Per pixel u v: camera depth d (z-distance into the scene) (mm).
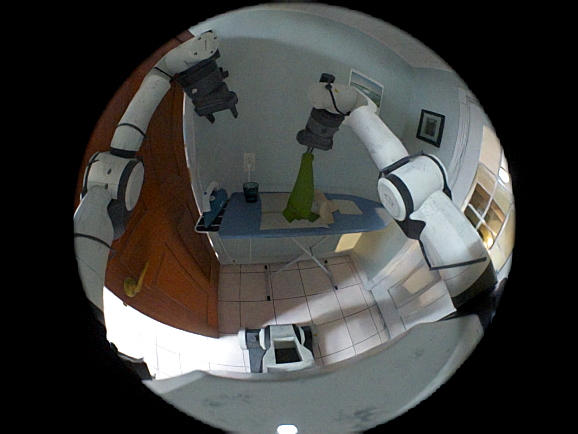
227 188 815
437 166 119
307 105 569
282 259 1422
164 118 283
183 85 99
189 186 692
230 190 829
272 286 1217
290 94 513
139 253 246
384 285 1059
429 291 565
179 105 346
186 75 80
